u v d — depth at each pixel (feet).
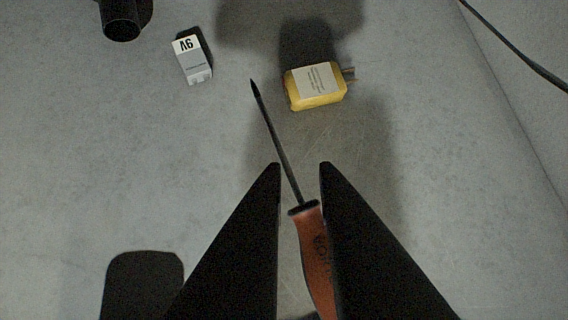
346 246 0.465
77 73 1.257
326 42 1.368
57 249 1.069
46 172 1.140
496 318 1.091
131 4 1.187
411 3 1.456
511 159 1.264
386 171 1.218
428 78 1.348
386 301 0.396
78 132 1.189
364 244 0.465
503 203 1.210
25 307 1.015
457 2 1.478
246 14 1.384
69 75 1.252
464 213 1.190
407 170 1.225
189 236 1.107
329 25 1.394
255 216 0.518
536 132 1.266
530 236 1.180
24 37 1.288
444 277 1.120
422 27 1.421
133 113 1.223
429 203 1.193
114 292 1.043
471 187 1.221
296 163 1.206
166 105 1.241
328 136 1.245
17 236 1.073
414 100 1.314
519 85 1.287
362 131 1.260
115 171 1.156
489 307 1.100
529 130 1.292
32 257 1.058
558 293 1.127
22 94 1.218
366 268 0.434
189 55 1.243
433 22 1.433
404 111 1.296
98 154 1.170
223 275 0.434
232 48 1.332
